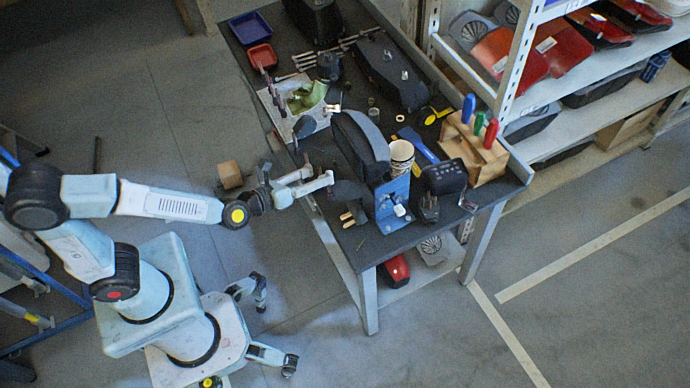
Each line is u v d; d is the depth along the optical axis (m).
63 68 3.154
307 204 2.168
